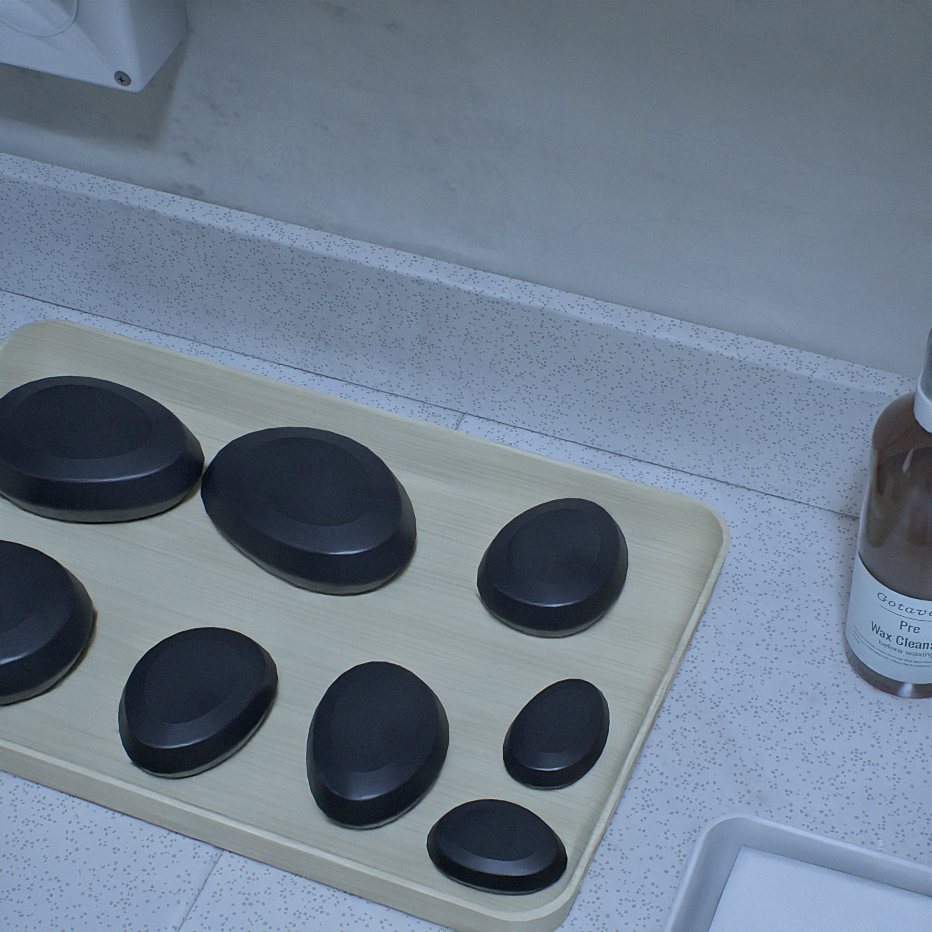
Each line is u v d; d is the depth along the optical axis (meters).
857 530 0.865
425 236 0.871
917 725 0.803
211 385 0.900
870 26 0.727
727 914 0.731
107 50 0.805
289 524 0.832
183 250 0.906
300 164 0.869
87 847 0.780
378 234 0.880
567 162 0.817
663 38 0.762
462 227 0.860
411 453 0.878
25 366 0.918
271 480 0.846
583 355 0.861
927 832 0.773
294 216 0.891
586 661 0.823
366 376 0.918
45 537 0.872
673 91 0.776
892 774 0.789
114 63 0.808
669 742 0.801
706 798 0.785
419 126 0.832
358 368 0.916
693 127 0.784
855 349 0.827
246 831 0.748
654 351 0.845
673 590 0.844
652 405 0.866
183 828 0.770
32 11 0.805
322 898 0.763
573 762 0.776
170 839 0.781
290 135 0.860
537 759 0.776
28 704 0.818
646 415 0.871
